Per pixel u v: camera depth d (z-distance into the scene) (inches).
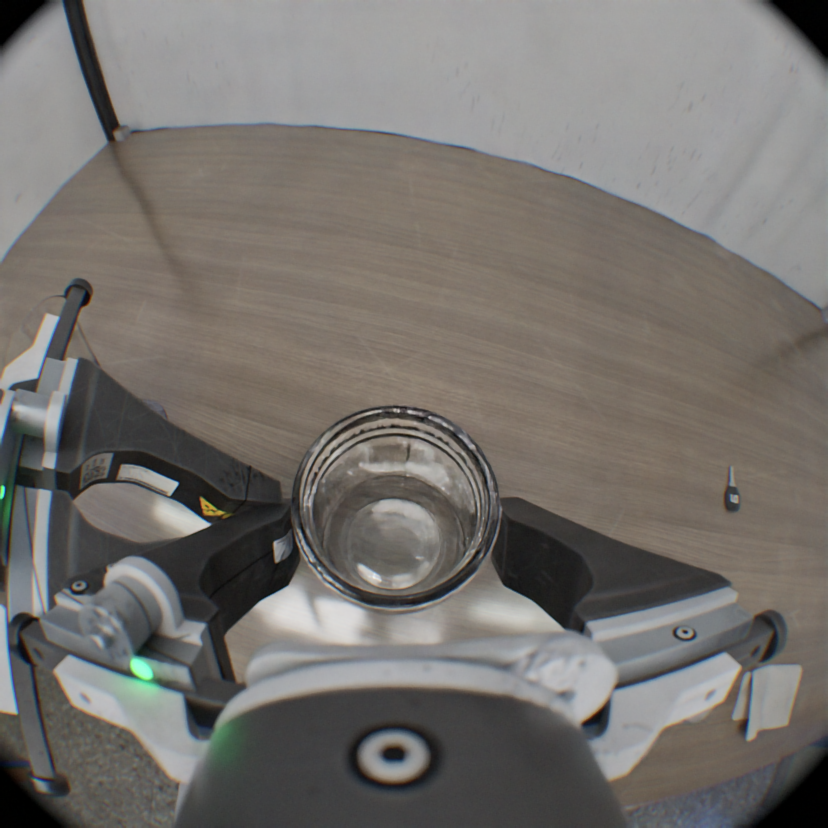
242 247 17.98
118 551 3.41
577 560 3.80
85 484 4.05
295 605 11.96
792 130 11.89
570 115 18.55
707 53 11.15
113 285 16.78
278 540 4.75
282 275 17.32
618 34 12.81
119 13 12.97
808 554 13.15
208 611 2.67
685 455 15.05
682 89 13.96
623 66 14.48
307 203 19.50
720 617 2.38
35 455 3.22
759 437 15.74
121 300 16.40
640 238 20.69
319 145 22.11
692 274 20.00
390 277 17.59
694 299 19.07
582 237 19.97
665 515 13.92
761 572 12.87
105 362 14.98
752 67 10.18
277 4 14.56
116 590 2.09
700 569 3.04
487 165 22.12
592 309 17.80
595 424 15.34
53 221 19.17
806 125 10.84
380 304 16.93
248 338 15.87
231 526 4.40
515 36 14.92
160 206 19.35
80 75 16.31
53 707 25.57
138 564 2.38
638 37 12.42
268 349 15.71
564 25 13.53
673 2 9.36
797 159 13.19
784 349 18.63
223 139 22.55
